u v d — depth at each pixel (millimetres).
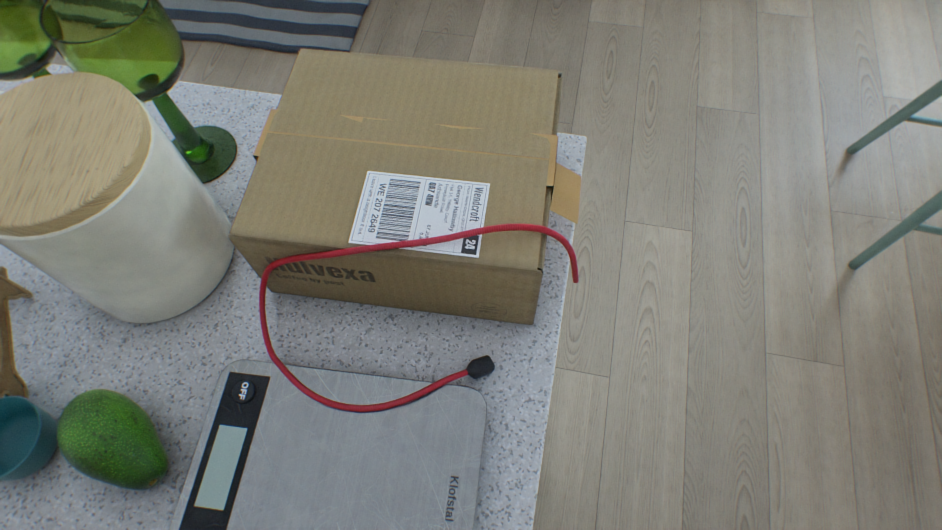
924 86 1770
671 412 1357
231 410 451
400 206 432
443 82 488
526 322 492
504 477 444
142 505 444
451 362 486
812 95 1769
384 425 442
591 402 1374
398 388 455
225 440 440
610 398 1376
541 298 510
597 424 1350
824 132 1705
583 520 1259
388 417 445
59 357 501
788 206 1596
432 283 450
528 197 432
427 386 449
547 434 1344
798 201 1602
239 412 450
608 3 1983
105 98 413
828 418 1338
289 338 501
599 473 1301
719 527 1243
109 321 515
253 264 470
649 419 1351
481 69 493
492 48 1907
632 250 1552
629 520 1256
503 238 418
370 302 505
